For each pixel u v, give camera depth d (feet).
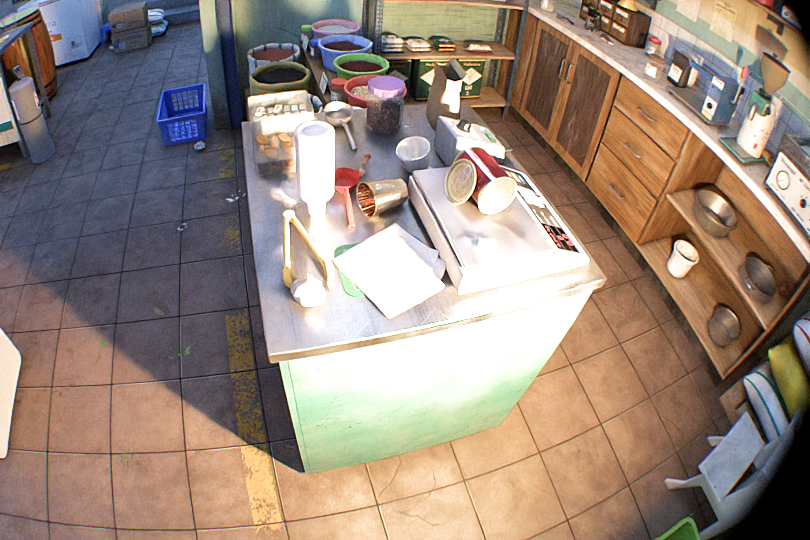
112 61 12.776
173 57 12.585
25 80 7.318
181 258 6.554
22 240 6.660
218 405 4.863
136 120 9.668
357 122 4.162
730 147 4.246
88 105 10.433
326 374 2.732
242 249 6.749
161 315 5.763
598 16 7.455
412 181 3.191
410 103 9.306
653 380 4.990
